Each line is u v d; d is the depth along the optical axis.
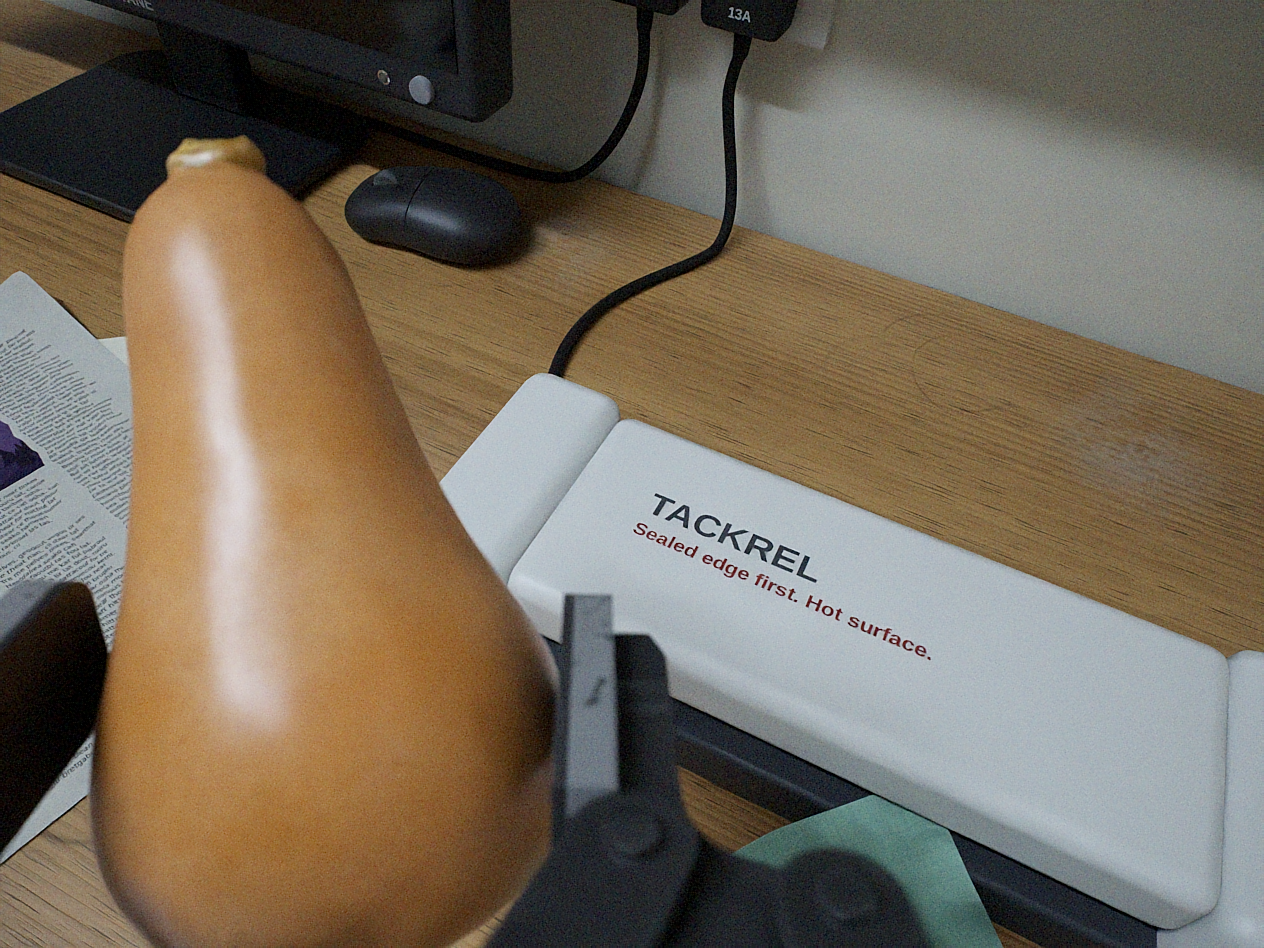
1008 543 0.416
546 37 0.563
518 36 0.571
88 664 0.120
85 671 0.119
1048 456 0.455
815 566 0.318
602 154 0.566
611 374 0.477
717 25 0.477
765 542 0.323
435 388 0.462
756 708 0.288
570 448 0.347
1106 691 0.291
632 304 0.517
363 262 0.528
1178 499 0.441
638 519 0.327
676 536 0.323
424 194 0.513
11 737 0.104
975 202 0.510
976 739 0.278
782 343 0.501
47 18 0.712
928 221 0.531
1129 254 0.491
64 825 0.311
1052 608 0.312
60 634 0.113
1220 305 0.488
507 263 0.535
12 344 0.463
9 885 0.298
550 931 0.072
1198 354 0.512
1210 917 0.256
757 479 0.343
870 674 0.291
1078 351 0.511
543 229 0.560
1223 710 0.291
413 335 0.488
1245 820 0.266
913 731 0.278
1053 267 0.515
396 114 0.662
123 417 0.435
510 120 0.619
